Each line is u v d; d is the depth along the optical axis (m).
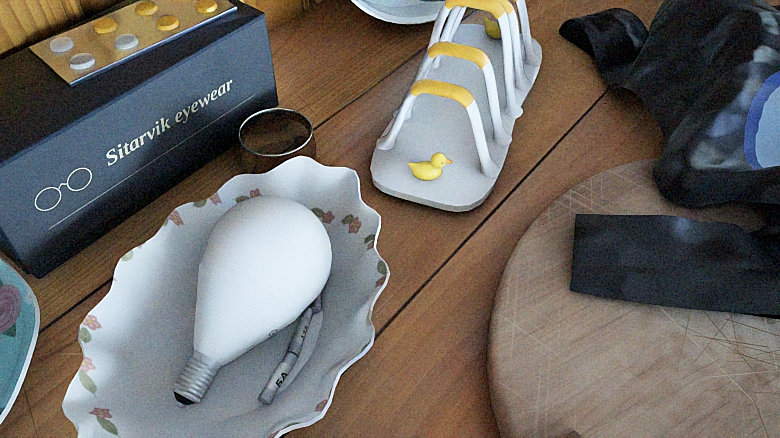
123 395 0.286
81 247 0.359
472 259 0.360
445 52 0.372
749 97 0.363
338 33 0.509
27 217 0.318
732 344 0.302
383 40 0.503
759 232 0.345
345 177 0.357
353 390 0.306
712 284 0.306
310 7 0.535
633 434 0.272
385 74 0.474
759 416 0.278
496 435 0.292
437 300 0.341
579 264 0.325
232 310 0.284
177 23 0.365
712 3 0.410
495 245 0.366
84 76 0.334
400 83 0.467
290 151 0.376
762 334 0.306
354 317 0.306
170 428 0.282
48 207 0.325
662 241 0.316
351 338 0.301
